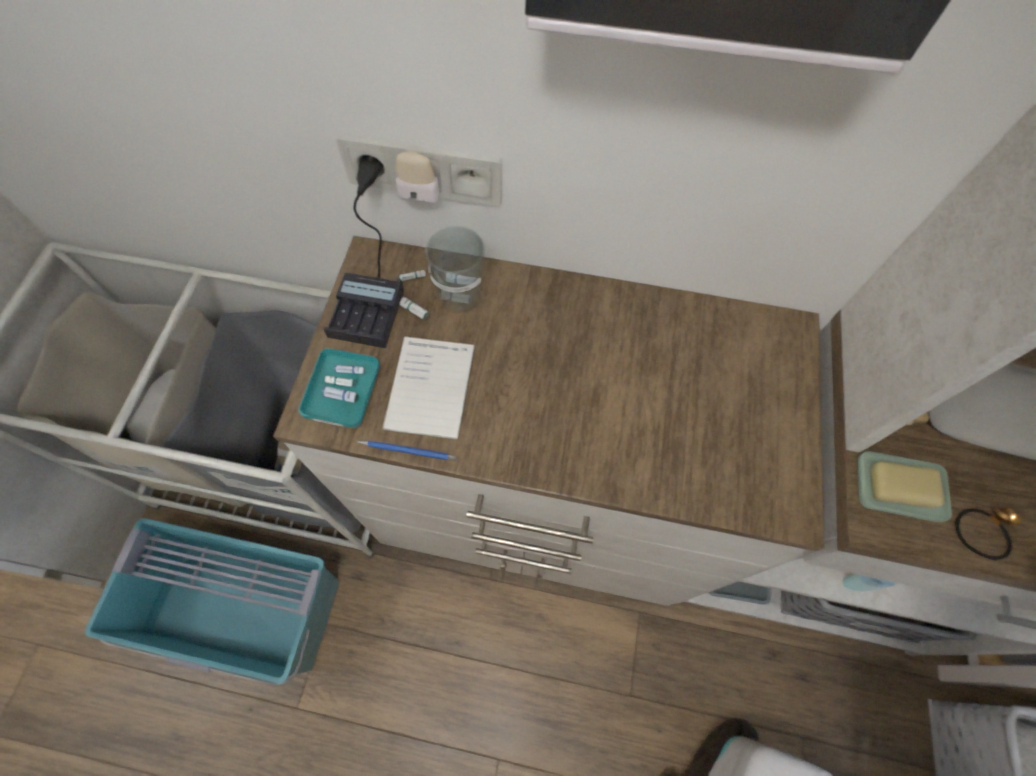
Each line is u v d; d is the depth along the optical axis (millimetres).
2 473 1211
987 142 612
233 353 1311
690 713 1434
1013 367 839
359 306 909
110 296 1349
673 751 1401
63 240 1212
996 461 783
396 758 1404
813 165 679
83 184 1021
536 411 846
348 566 1595
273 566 1401
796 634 1505
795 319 904
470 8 601
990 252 587
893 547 738
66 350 1286
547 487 798
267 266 1134
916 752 1394
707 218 786
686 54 596
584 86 652
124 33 721
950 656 1479
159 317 1304
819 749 1399
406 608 1547
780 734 1413
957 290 625
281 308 1276
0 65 815
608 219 828
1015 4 502
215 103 790
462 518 1070
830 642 1496
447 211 885
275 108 776
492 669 1483
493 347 891
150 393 1387
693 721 1427
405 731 1428
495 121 720
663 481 799
